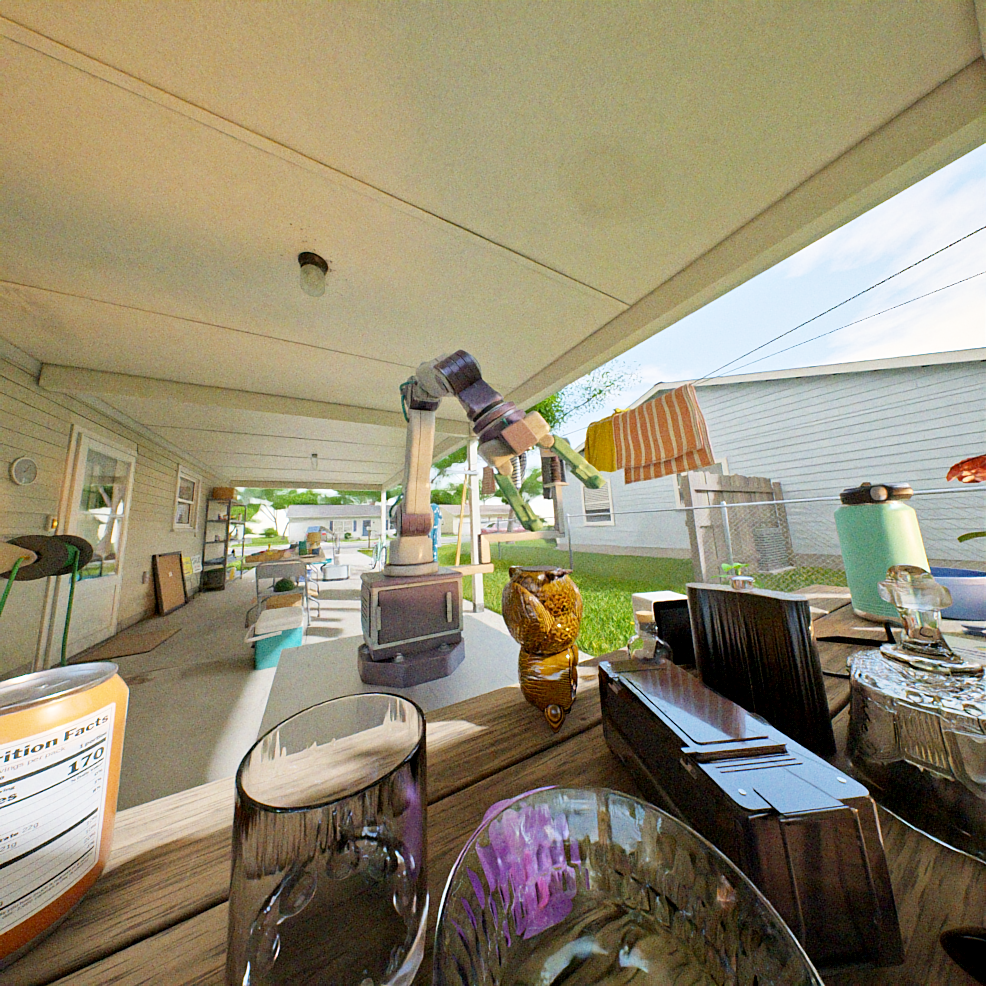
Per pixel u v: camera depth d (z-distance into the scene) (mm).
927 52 857
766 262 1341
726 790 136
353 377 2561
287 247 1373
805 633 248
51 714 149
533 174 1124
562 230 1344
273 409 2809
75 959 137
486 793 216
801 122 1002
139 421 3344
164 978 130
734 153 1082
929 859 164
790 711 252
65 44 785
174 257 1400
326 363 2332
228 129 960
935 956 128
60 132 955
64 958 137
